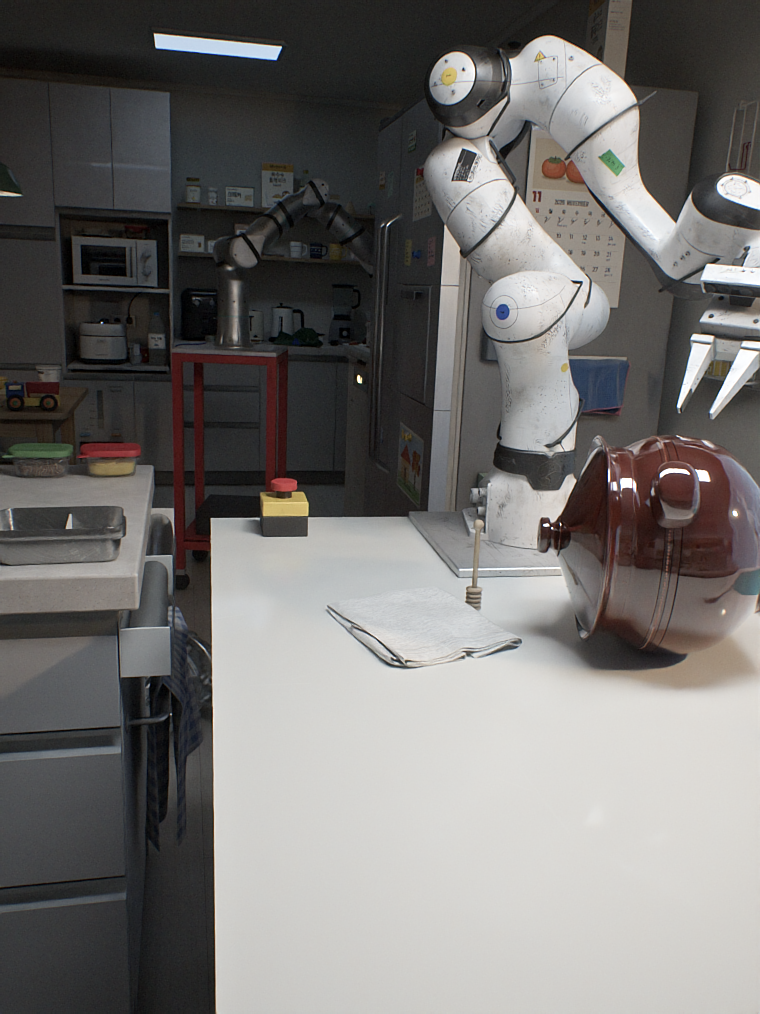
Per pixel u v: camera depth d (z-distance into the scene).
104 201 4.839
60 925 1.256
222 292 3.436
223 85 5.255
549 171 2.352
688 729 0.787
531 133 2.317
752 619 1.067
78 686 1.171
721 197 1.086
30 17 4.022
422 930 0.526
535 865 0.591
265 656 0.901
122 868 1.254
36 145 4.699
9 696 1.155
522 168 2.349
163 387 5.160
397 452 2.891
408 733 0.758
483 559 1.216
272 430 3.409
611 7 2.345
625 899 0.561
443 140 1.298
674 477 0.820
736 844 0.623
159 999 1.549
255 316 5.388
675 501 0.813
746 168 2.283
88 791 1.213
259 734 0.745
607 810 0.657
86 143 4.747
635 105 1.170
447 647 0.922
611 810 0.658
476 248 1.254
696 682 0.884
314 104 5.479
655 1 2.706
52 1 3.770
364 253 3.631
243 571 1.161
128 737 1.330
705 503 0.835
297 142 5.514
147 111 4.770
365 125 5.574
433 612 1.012
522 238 1.241
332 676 0.862
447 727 0.771
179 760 1.402
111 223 5.389
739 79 2.306
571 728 0.779
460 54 1.187
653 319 2.540
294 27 3.995
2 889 1.223
